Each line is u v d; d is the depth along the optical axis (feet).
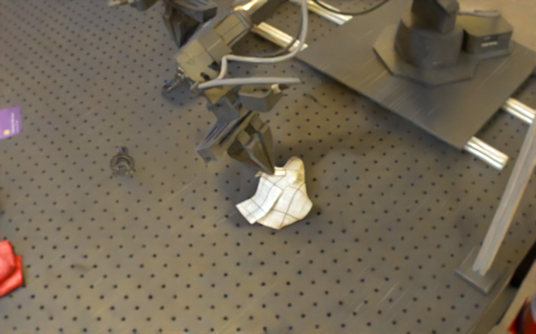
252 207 3.114
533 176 3.253
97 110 3.664
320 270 2.866
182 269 2.878
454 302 2.727
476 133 3.490
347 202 3.146
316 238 2.994
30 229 3.043
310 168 3.312
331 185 3.227
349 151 3.396
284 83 2.508
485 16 3.788
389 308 2.718
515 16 9.311
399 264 2.880
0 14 4.503
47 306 2.733
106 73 3.914
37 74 3.935
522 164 2.264
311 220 3.070
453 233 2.998
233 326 2.670
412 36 3.618
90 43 4.157
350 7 4.417
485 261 2.711
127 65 3.966
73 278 2.841
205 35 2.704
